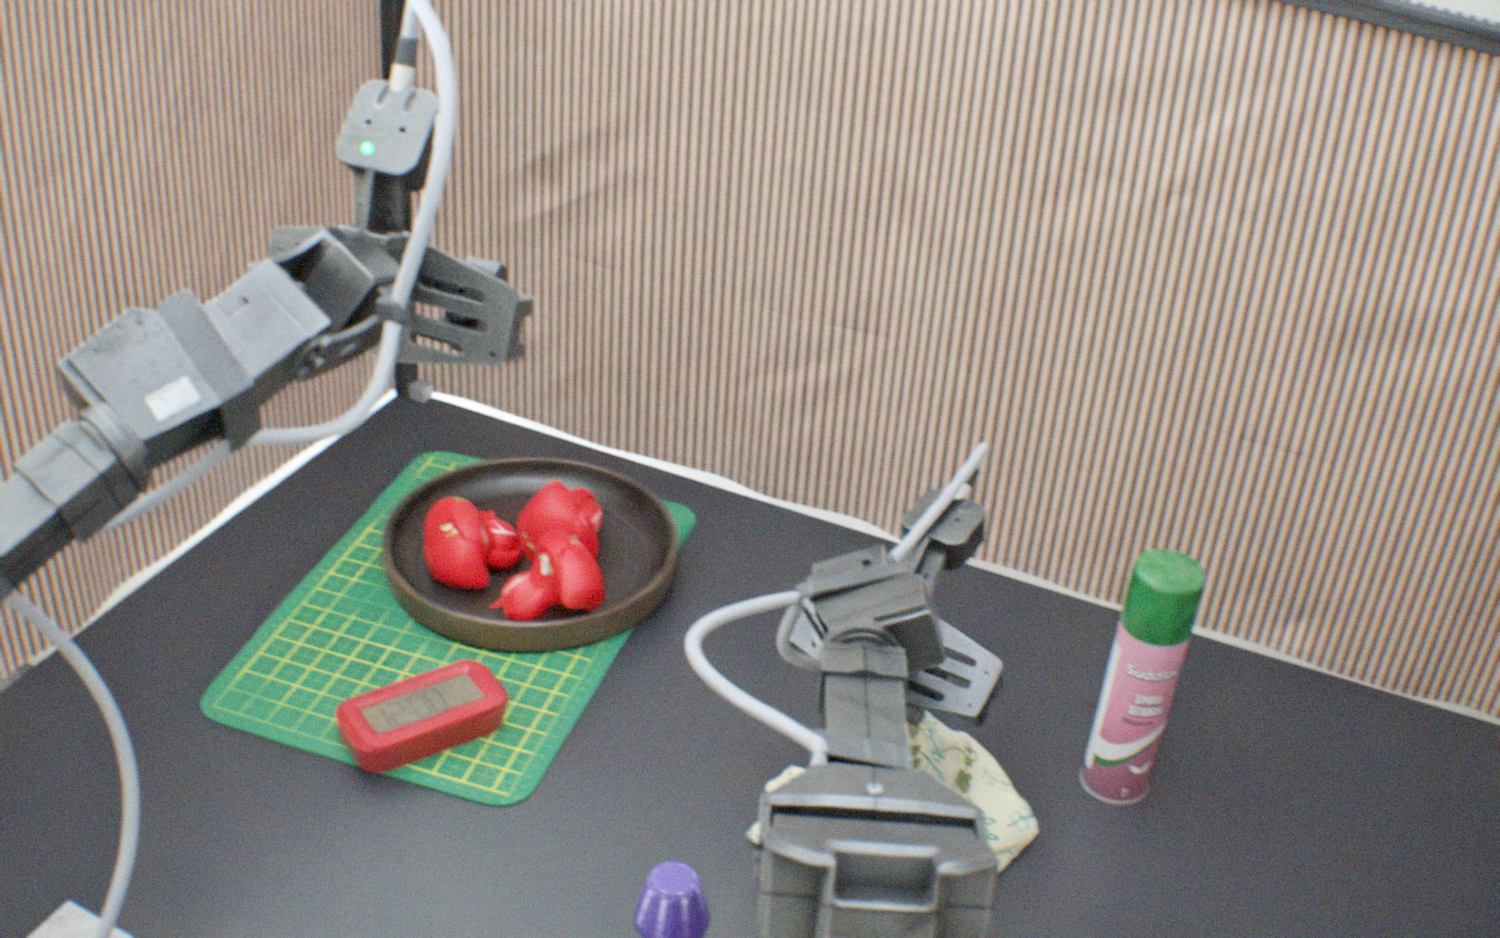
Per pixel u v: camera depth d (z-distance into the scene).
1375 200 1.217
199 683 1.308
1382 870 1.198
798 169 1.430
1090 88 1.281
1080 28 1.261
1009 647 1.426
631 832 1.203
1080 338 1.389
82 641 1.340
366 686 1.321
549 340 1.644
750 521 1.572
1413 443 1.288
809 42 1.369
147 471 0.701
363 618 1.398
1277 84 1.208
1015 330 1.411
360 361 1.672
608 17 1.441
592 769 1.259
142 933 1.070
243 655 1.341
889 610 0.889
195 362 0.703
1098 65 1.270
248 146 1.410
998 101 1.315
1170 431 1.386
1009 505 1.498
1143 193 1.302
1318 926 1.146
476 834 1.188
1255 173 1.249
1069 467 1.451
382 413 1.701
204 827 1.167
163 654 1.336
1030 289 1.387
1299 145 1.224
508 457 1.643
